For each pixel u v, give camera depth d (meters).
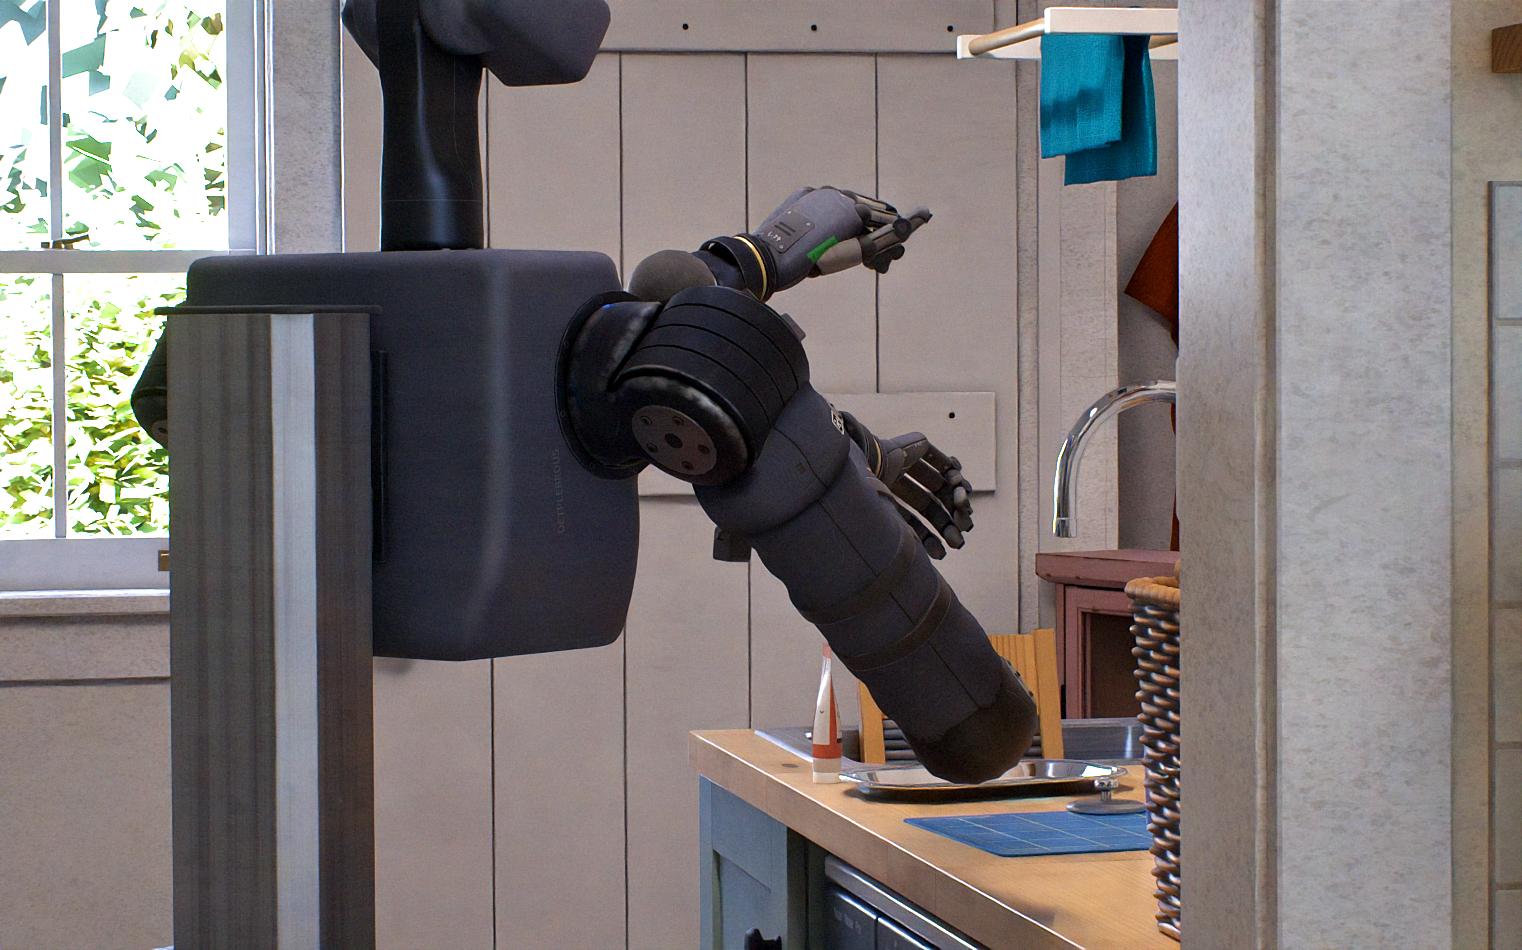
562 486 2.518
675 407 2.458
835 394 4.981
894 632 2.574
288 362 2.441
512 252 2.486
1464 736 1.895
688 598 4.977
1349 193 1.854
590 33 2.624
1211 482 1.935
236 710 2.468
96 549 5.033
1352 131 1.853
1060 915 2.678
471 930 4.943
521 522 2.486
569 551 2.530
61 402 5.023
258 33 5.032
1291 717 1.856
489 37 2.602
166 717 5.010
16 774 4.973
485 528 2.476
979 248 5.026
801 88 4.980
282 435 2.442
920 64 5.005
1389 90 1.856
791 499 2.497
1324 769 1.860
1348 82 1.852
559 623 2.553
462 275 2.480
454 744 4.932
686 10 4.932
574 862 4.963
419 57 2.588
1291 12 1.845
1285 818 1.857
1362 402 1.859
